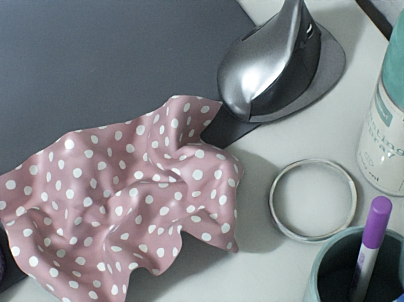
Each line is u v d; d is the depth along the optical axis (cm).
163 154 80.6
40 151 81.9
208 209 78.4
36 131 84.4
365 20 87.6
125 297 79.8
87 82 85.8
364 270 73.5
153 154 80.5
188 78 85.7
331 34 86.5
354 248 75.0
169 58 86.4
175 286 80.0
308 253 80.8
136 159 82.7
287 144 83.9
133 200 78.9
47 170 81.4
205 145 79.7
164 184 79.6
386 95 70.1
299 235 80.4
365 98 85.1
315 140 84.0
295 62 81.6
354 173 82.9
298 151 83.7
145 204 79.5
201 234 76.1
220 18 87.6
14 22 87.8
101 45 86.9
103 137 81.2
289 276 80.2
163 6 88.1
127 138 82.7
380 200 66.9
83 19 87.8
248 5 88.3
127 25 87.5
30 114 84.9
